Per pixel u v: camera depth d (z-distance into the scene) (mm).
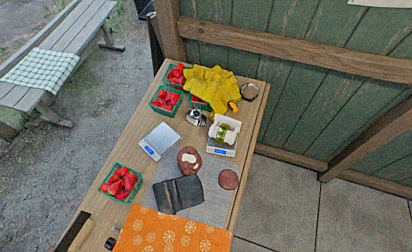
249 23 903
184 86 937
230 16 909
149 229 738
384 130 1045
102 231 740
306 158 1595
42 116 1976
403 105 957
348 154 1305
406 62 815
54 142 1908
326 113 1182
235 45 953
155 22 1427
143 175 828
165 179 810
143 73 2264
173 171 831
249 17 883
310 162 1580
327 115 1192
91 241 727
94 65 2327
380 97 994
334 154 1469
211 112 945
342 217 1578
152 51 1722
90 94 2145
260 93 998
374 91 978
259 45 915
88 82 2220
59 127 1976
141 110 967
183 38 1077
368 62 826
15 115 1960
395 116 983
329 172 1534
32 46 1953
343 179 1710
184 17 965
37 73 1681
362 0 713
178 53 1070
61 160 1830
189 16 967
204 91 895
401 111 957
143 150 876
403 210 1602
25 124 1957
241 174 827
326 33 837
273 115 1341
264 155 1815
